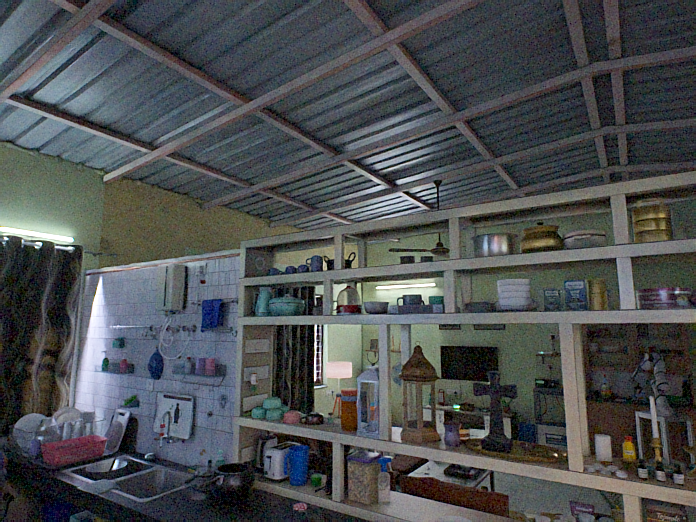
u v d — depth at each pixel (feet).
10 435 11.200
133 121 11.801
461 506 8.116
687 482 5.309
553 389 20.063
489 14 8.794
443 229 8.088
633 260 6.373
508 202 6.643
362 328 27.586
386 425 7.308
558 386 20.746
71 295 13.088
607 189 5.924
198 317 10.575
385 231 8.778
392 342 25.904
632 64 9.871
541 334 21.759
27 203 12.746
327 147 13.907
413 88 11.325
